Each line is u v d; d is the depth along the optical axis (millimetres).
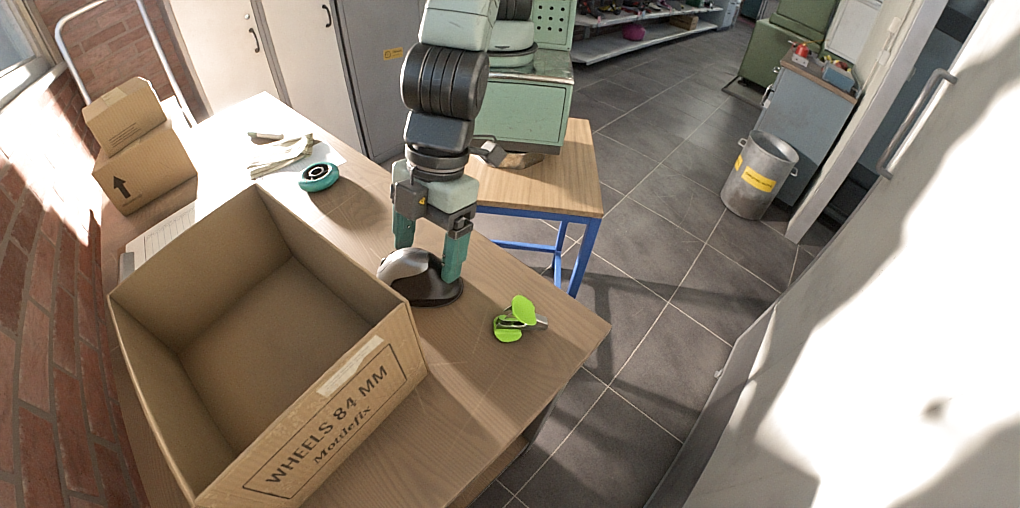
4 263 271
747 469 559
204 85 1080
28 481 167
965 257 243
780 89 1482
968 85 293
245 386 387
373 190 626
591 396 1195
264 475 238
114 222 598
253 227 437
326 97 1538
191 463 226
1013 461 96
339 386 273
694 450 917
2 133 329
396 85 1790
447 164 355
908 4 768
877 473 243
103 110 468
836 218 1692
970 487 122
